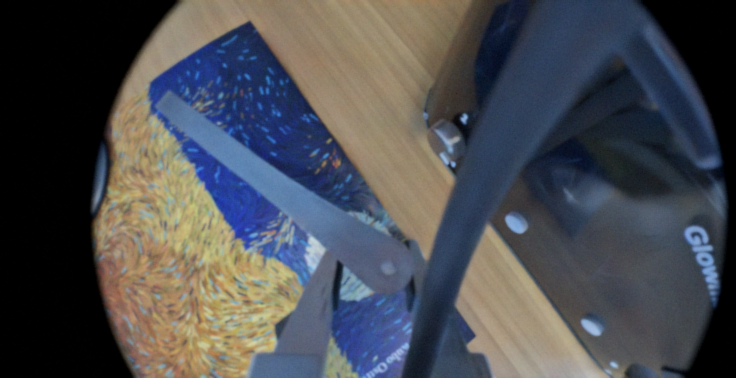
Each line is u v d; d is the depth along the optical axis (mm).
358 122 198
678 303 93
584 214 112
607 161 88
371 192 191
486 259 198
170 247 165
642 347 129
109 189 161
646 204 84
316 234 109
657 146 70
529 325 197
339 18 207
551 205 126
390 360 177
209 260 168
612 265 115
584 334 175
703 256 71
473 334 188
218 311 165
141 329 154
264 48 193
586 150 92
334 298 101
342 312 177
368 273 105
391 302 183
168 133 174
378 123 200
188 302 162
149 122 172
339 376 171
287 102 190
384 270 103
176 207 169
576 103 84
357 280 181
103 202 159
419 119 205
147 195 166
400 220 193
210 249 169
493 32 97
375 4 214
